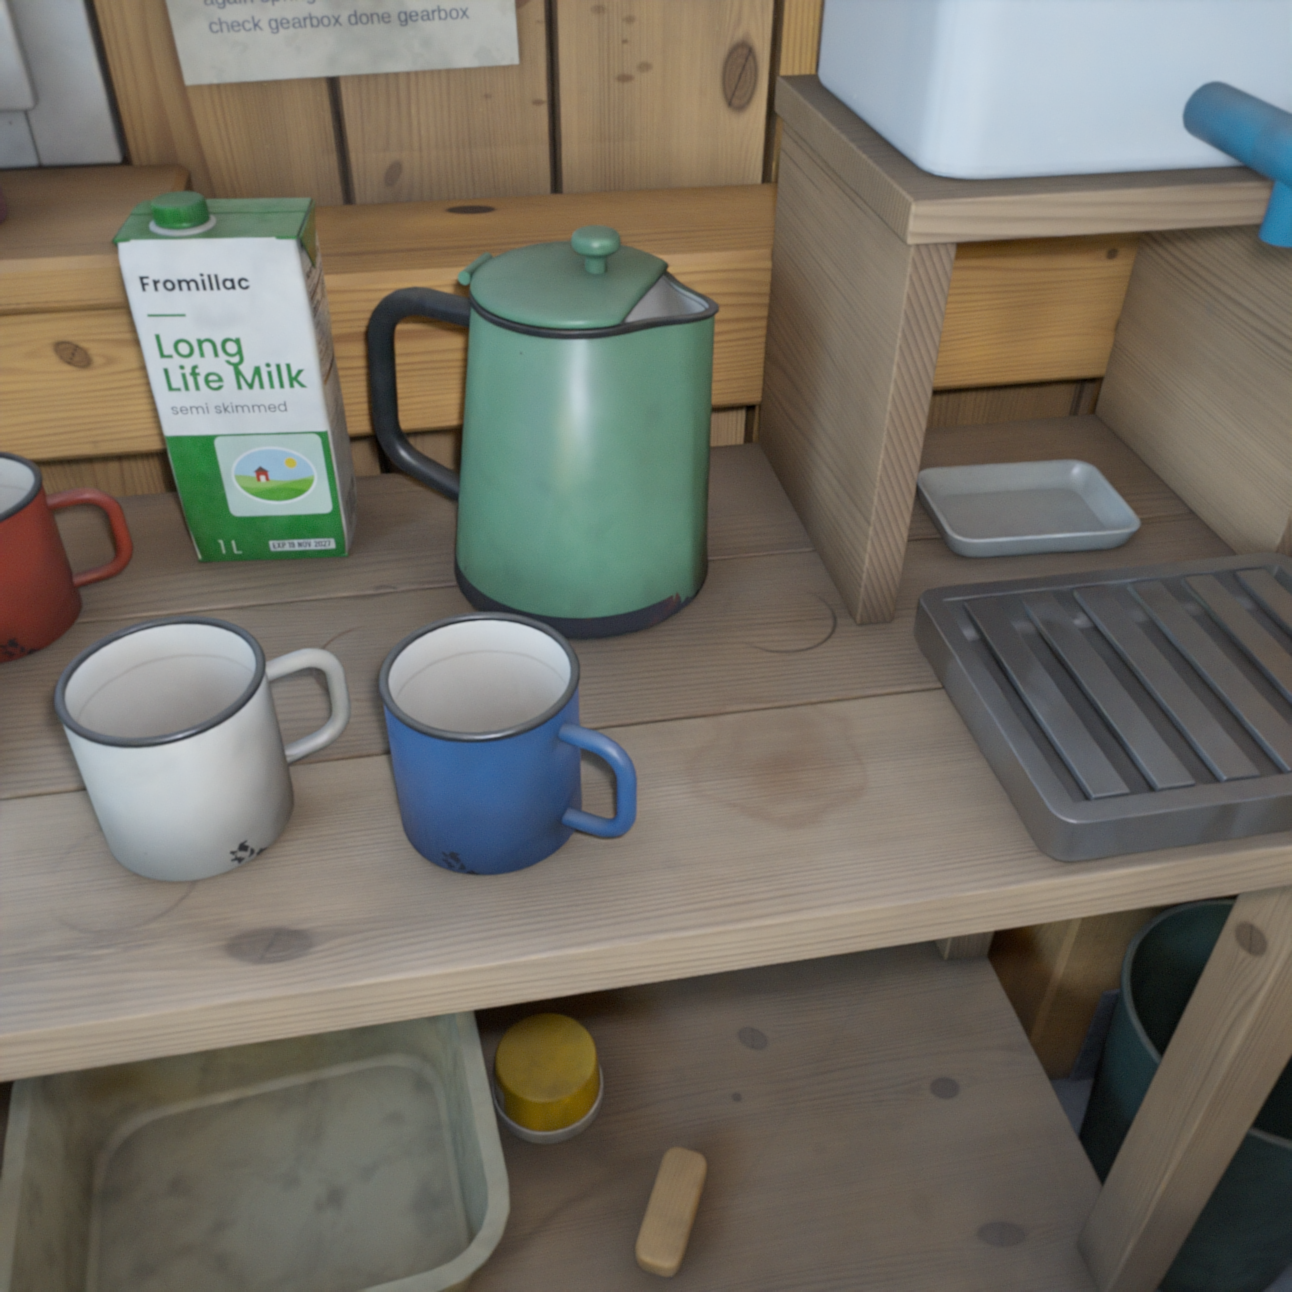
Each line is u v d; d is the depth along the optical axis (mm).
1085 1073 1346
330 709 621
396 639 667
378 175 833
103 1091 995
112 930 510
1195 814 535
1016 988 1319
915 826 562
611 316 580
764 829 559
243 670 549
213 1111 1029
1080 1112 1326
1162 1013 1242
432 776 501
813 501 732
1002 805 573
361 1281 922
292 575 713
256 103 794
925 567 726
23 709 618
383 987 496
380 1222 957
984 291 820
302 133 810
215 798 508
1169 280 775
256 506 700
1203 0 519
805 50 837
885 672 649
